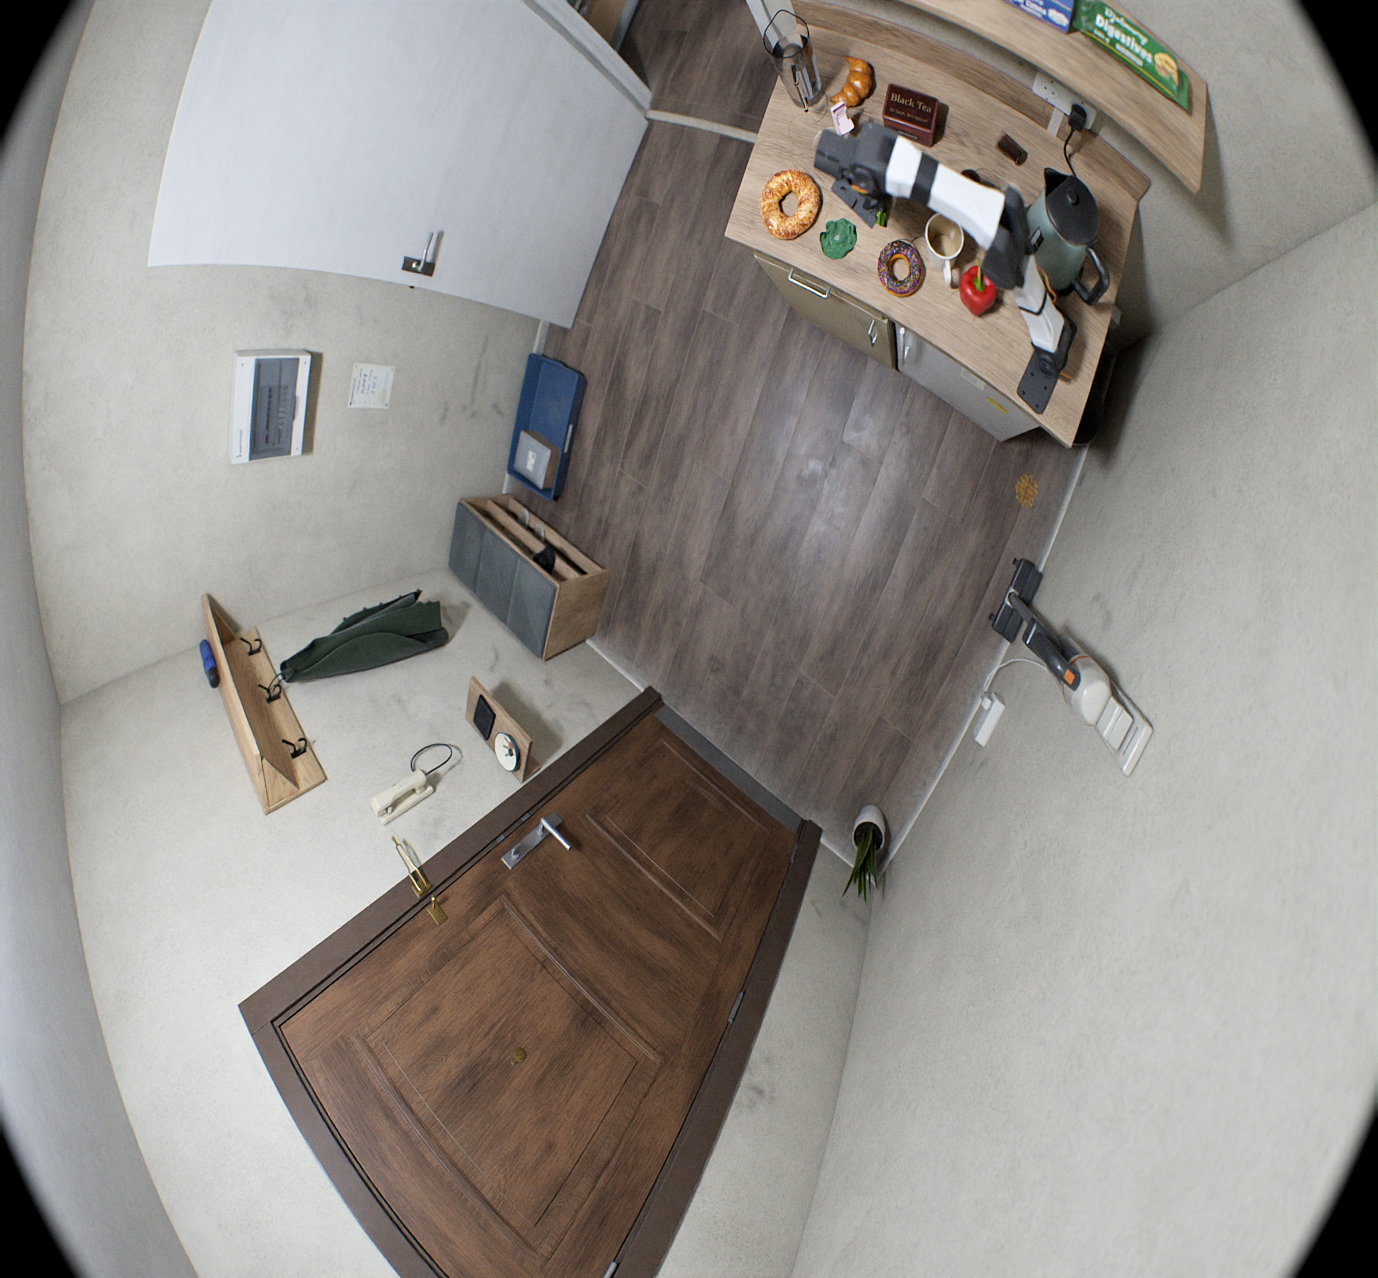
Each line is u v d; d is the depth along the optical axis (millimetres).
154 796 815
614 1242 757
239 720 1033
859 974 1640
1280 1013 138
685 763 2186
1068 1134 391
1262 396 383
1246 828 302
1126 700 703
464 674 1960
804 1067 1280
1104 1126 335
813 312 1536
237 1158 450
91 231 351
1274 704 299
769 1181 976
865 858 1874
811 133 928
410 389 1831
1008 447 1559
